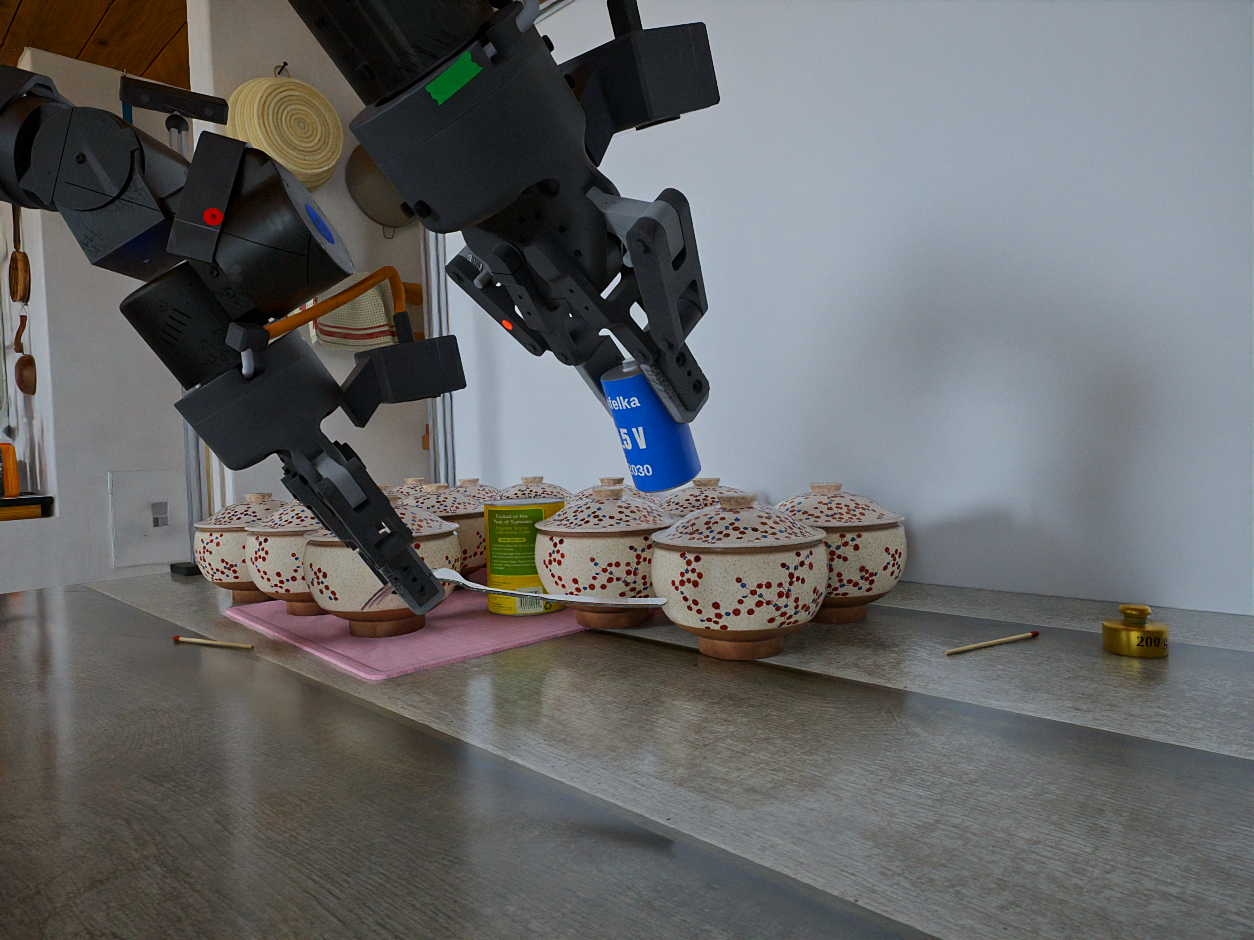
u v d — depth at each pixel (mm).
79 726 461
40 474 2254
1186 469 645
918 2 778
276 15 1414
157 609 812
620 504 639
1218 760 359
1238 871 270
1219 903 253
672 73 311
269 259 383
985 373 751
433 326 1349
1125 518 677
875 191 818
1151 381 659
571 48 1121
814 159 865
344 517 399
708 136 963
